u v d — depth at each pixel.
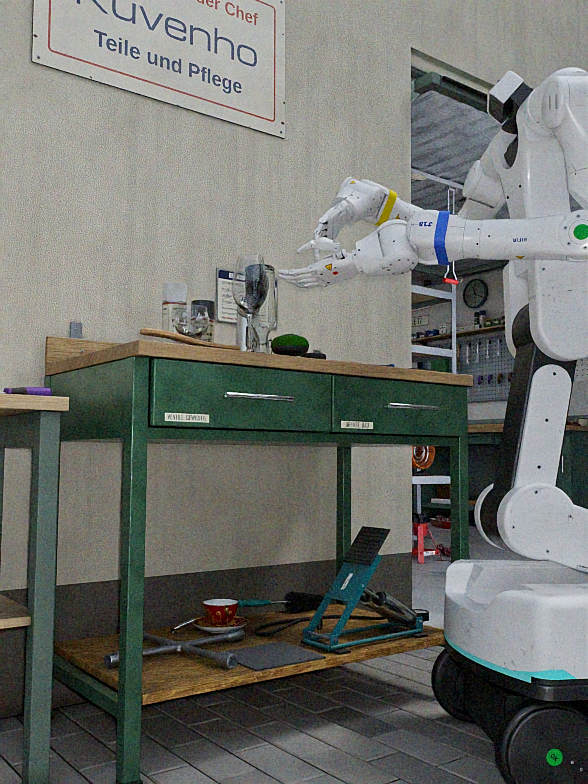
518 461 1.615
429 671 2.269
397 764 1.579
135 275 2.107
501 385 7.484
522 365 1.682
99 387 1.635
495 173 1.871
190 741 1.694
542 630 1.375
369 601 1.960
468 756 1.623
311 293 2.476
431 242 1.555
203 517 2.193
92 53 2.062
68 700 1.932
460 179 3.881
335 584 1.925
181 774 1.521
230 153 2.317
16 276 1.912
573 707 1.400
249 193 2.351
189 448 2.178
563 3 3.435
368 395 1.843
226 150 2.309
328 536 2.463
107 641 1.892
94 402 1.653
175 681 1.561
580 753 1.381
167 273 2.166
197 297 2.221
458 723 1.827
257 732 1.755
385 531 1.942
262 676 1.637
